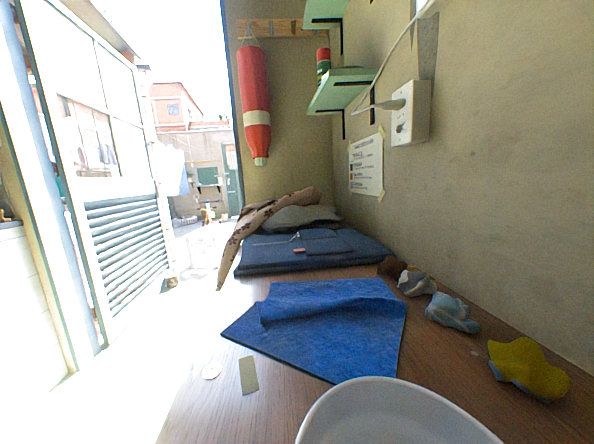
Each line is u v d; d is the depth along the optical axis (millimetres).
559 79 240
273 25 961
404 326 313
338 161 1029
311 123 1068
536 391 198
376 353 265
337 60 923
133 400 1011
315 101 773
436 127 419
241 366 264
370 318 330
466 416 126
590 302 231
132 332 1493
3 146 972
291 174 1105
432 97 423
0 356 910
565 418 188
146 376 1136
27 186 1013
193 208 5818
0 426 891
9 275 965
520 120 280
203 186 5448
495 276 330
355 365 252
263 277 502
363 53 687
